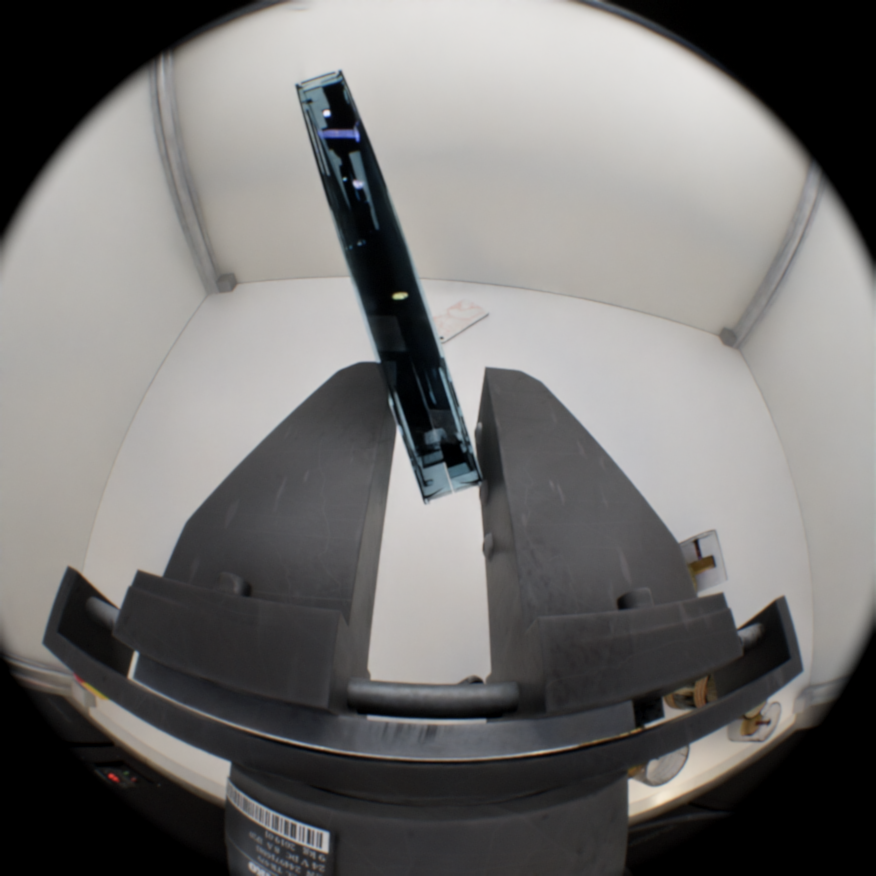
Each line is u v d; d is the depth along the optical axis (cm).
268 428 53.5
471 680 33.1
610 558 5.4
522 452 7.3
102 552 40.1
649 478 50.9
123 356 48.5
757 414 60.0
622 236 58.2
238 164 47.8
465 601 41.7
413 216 61.3
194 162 44.5
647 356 65.5
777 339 55.4
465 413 55.9
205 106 33.2
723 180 38.1
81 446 39.7
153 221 45.5
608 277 67.8
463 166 51.1
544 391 9.1
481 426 10.0
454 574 43.4
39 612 23.9
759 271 52.5
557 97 35.7
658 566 5.3
